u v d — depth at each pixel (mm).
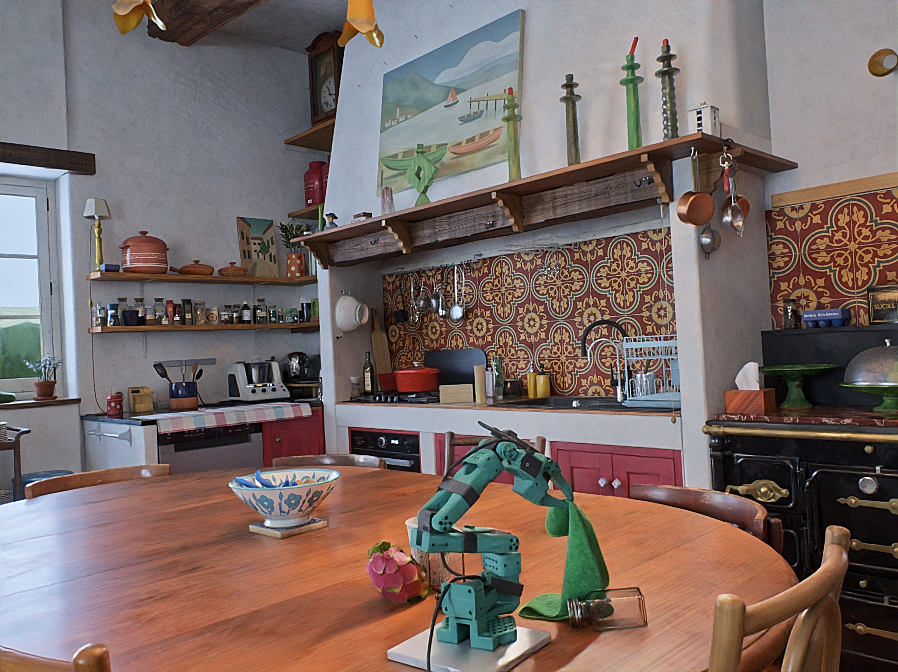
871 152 2864
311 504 1685
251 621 1145
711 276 2805
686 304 2772
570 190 3139
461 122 3672
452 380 4522
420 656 954
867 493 2303
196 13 4554
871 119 2862
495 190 3193
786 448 2516
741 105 2962
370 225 3916
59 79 4401
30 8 4313
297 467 2687
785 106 3094
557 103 3272
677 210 2644
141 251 4505
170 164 4929
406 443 3943
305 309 5258
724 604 795
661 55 2696
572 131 3017
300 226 5402
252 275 5253
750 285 3027
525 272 4124
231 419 4081
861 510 2329
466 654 953
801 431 2406
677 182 2787
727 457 2659
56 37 4402
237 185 5279
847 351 2830
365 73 4394
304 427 4441
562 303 3943
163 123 4909
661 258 3514
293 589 1291
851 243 2913
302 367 5169
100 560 1549
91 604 1266
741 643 798
